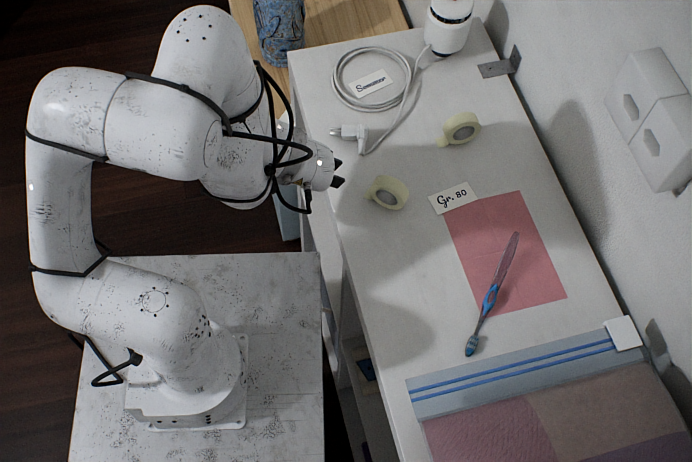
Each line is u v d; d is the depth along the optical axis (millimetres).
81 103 569
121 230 1815
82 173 634
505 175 1016
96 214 1837
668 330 843
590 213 976
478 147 1041
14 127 1974
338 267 1346
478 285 927
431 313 905
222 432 872
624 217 891
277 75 1508
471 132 1023
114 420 876
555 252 954
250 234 1818
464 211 984
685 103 705
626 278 917
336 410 1593
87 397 890
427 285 925
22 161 1916
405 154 1032
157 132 561
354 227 967
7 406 1579
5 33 2154
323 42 1560
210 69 580
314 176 862
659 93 711
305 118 1069
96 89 572
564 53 954
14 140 1951
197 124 566
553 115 1024
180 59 576
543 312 910
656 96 710
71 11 2206
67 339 1664
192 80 572
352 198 991
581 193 990
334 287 1325
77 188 638
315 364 918
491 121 1066
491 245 957
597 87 889
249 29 1574
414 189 1001
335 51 1131
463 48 1140
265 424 878
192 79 572
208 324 724
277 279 978
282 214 1652
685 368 823
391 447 1179
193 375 756
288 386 902
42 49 2123
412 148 1037
